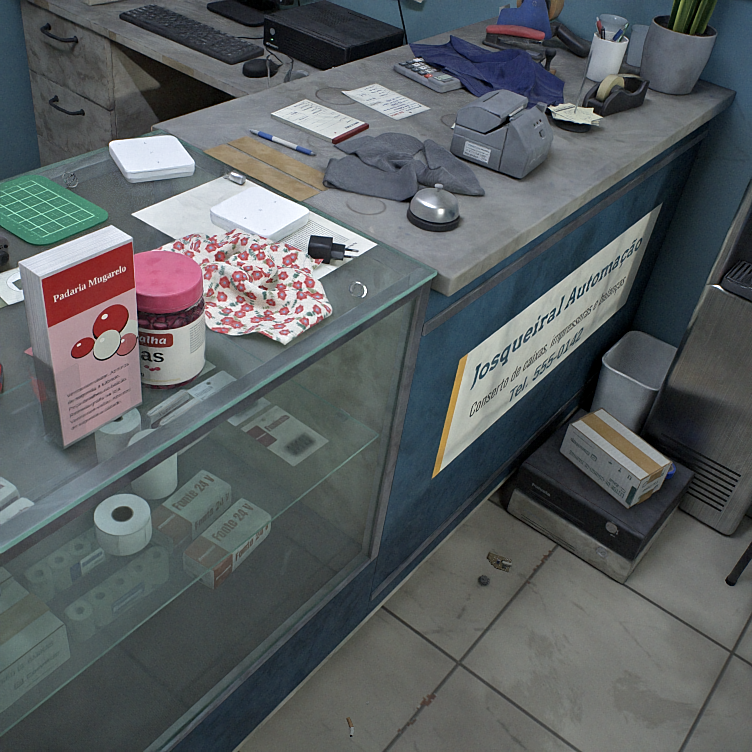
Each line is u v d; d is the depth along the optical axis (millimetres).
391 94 1755
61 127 2776
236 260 1144
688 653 1936
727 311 1938
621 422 2294
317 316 1106
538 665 1864
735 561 2167
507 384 1799
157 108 2718
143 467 916
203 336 978
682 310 2371
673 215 2254
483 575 2035
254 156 1462
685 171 2137
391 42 2411
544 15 2062
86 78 2581
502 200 1451
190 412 970
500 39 2121
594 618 1978
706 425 2100
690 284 2323
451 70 1827
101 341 855
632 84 1868
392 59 1916
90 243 806
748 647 1969
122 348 885
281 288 1160
